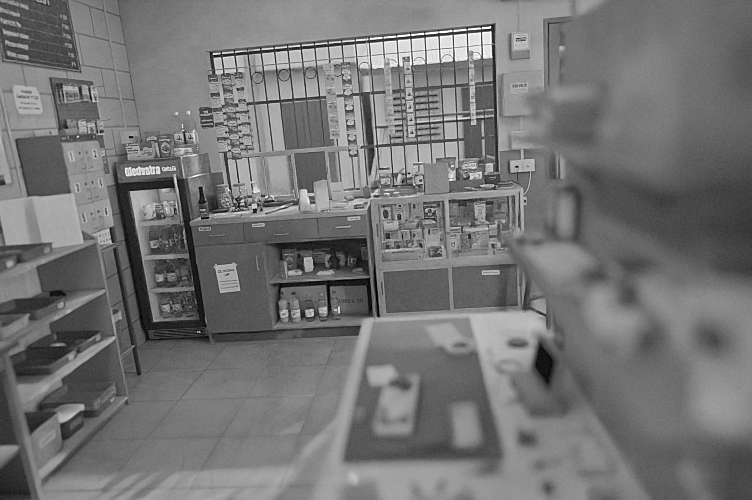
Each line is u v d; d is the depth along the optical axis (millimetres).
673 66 506
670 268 907
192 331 4140
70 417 2782
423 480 1164
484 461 1210
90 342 2978
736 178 490
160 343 4158
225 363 3700
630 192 1063
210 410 3086
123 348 3527
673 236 889
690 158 522
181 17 4098
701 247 620
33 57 3155
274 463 2548
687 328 702
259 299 3920
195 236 3847
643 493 1073
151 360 3852
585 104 851
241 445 2716
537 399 1380
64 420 2749
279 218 3766
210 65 4224
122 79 4107
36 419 2700
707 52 499
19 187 2994
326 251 4285
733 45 494
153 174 3850
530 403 1364
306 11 4022
